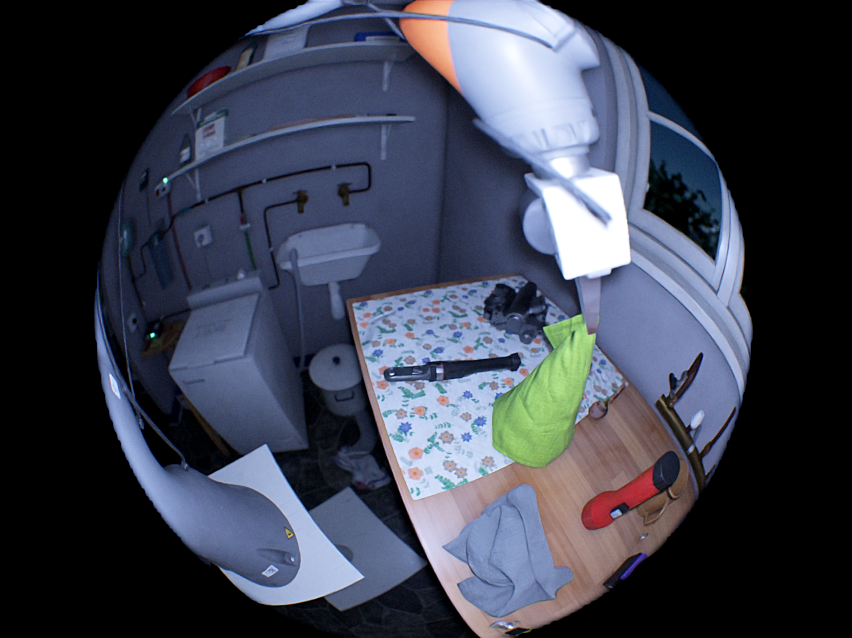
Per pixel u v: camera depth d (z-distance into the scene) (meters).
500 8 0.050
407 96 0.884
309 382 1.498
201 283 1.002
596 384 0.463
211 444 1.000
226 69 0.326
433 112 0.971
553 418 0.302
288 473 1.010
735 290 0.168
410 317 0.625
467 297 0.702
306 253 1.160
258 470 0.363
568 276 0.180
